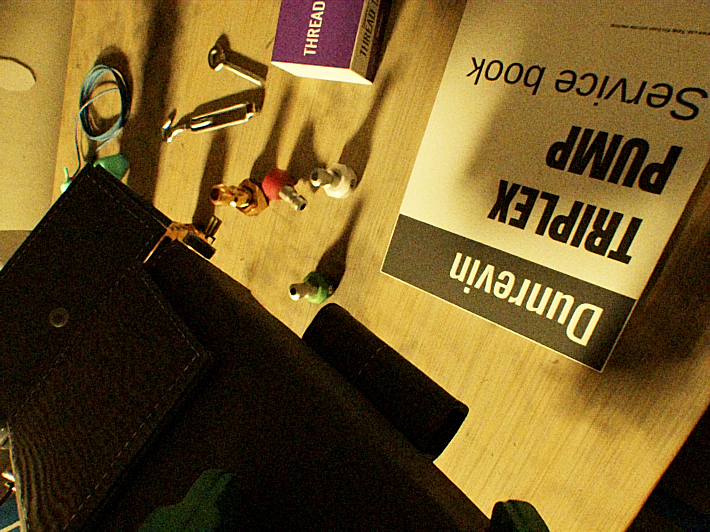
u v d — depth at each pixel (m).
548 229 0.226
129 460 0.164
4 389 0.231
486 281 0.245
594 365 0.218
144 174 0.434
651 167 0.200
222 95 0.364
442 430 0.195
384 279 0.289
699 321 0.198
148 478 0.167
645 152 0.200
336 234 0.308
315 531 0.126
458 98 0.247
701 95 0.188
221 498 0.121
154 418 0.166
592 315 0.217
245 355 0.169
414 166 0.265
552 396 0.236
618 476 0.221
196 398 0.172
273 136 0.335
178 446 0.166
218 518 0.111
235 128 0.358
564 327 0.225
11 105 0.481
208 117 0.375
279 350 0.167
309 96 0.313
